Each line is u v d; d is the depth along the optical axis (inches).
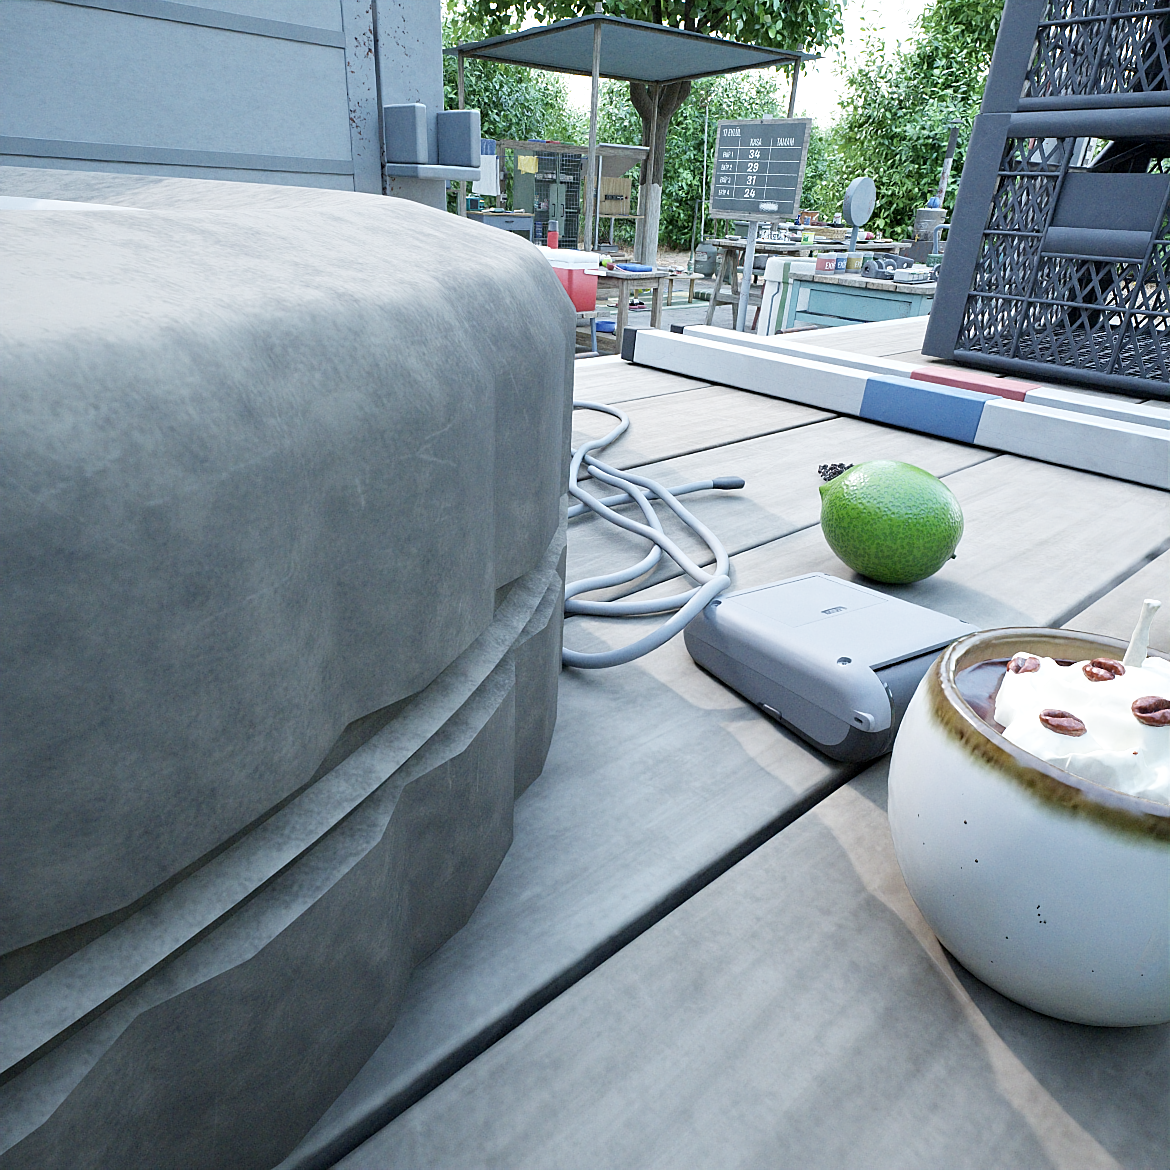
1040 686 9.25
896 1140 7.94
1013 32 39.18
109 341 4.12
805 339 51.79
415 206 10.85
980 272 43.05
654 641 14.37
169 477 4.10
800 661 13.00
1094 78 37.38
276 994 5.78
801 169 146.74
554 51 307.48
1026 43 38.90
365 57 30.04
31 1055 4.67
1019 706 8.94
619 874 10.72
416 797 7.21
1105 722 8.39
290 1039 6.05
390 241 7.53
